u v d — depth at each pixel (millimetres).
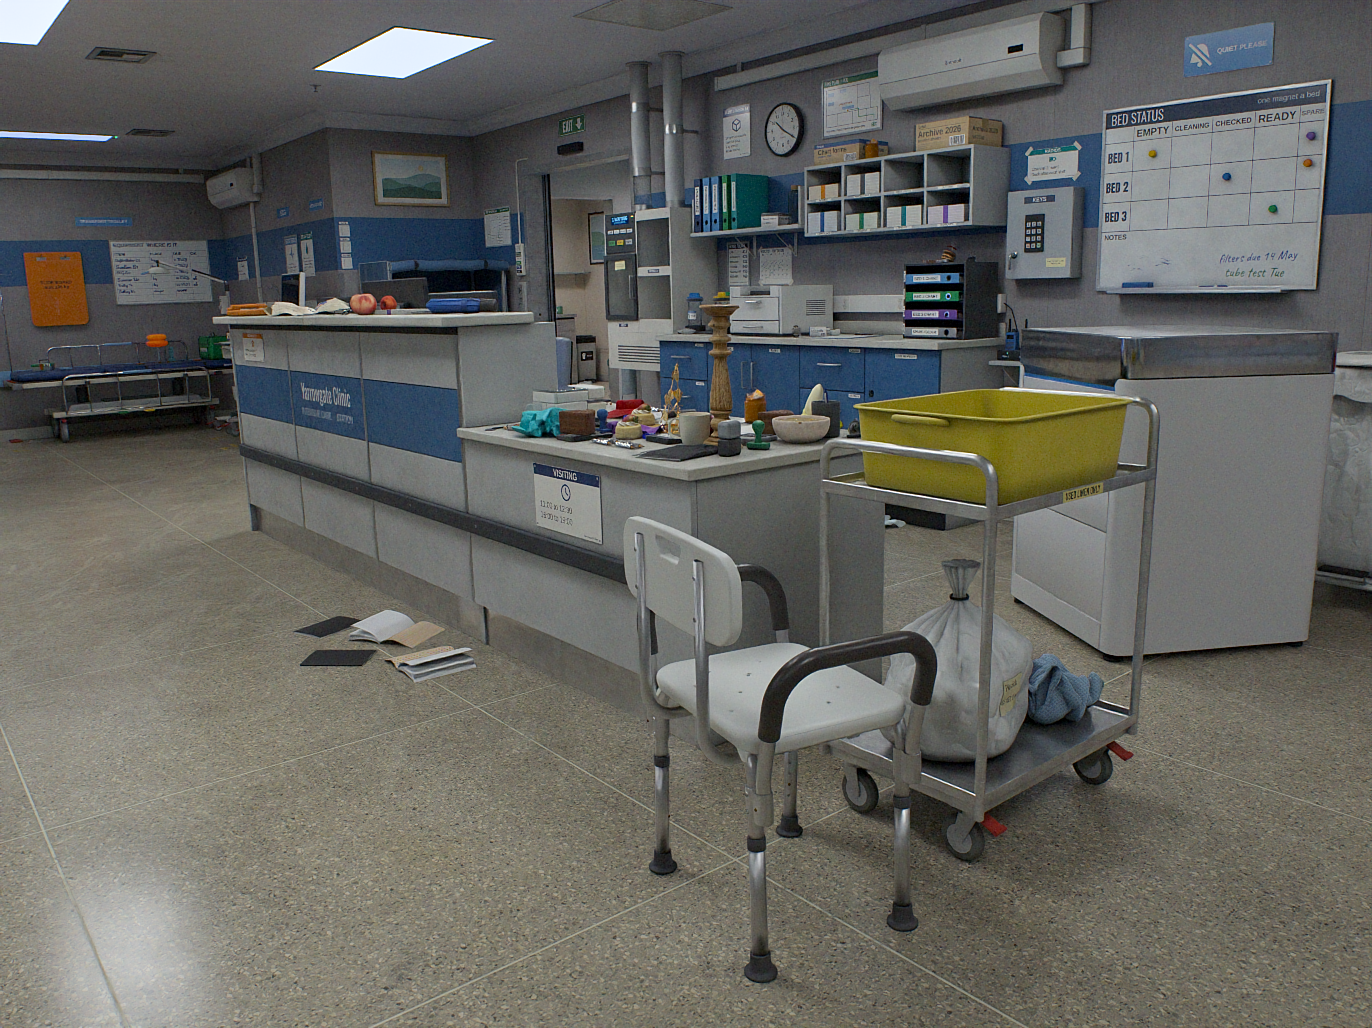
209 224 10378
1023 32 4576
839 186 5428
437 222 8756
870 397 5186
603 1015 1708
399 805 2443
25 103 7128
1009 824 2284
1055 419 2037
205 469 7511
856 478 2302
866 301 5719
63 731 2899
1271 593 3241
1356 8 3742
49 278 9524
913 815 2338
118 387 9333
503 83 7185
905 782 1854
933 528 5093
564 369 4387
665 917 1979
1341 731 2687
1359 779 2423
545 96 7676
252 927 1966
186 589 4342
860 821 2319
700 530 2579
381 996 1764
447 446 3514
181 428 10082
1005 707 2174
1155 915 1931
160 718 2983
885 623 3684
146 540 5273
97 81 6560
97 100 7163
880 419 2166
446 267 8141
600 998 1750
